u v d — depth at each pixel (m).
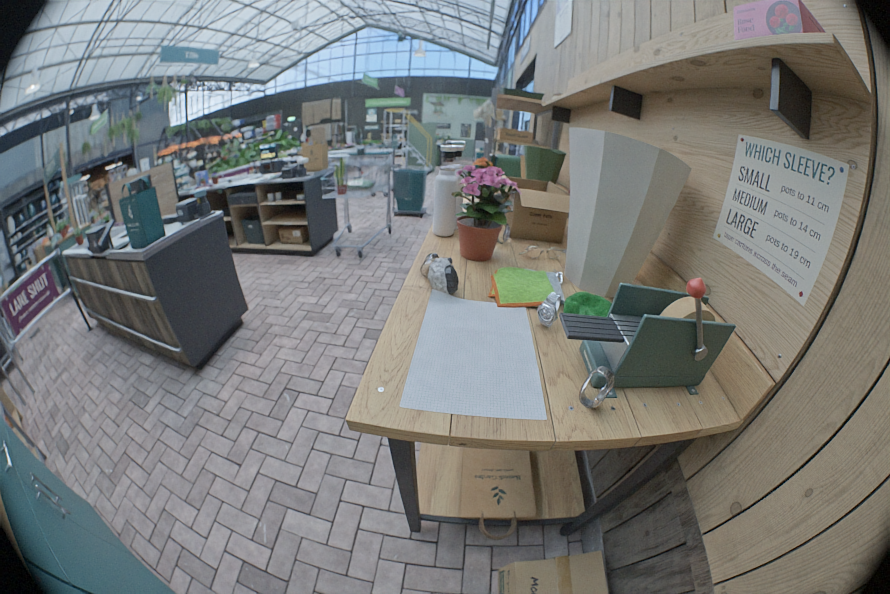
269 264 2.655
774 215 0.293
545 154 1.349
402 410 0.376
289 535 0.757
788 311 0.267
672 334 0.354
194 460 0.890
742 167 0.360
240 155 8.367
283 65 10.349
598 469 0.896
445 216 0.908
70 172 2.586
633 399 0.400
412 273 0.717
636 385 0.416
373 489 1.008
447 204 0.887
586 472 0.979
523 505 0.808
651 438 0.340
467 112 12.081
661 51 0.528
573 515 0.788
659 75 0.470
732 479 0.318
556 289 0.653
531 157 1.406
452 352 0.484
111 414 0.850
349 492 0.979
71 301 1.579
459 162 12.249
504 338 0.523
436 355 0.474
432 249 0.856
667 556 0.389
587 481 0.948
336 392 1.436
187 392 1.209
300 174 2.374
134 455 0.743
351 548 0.774
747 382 0.335
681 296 0.418
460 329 0.537
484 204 0.711
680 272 0.612
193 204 1.263
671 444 0.461
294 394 1.377
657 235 0.571
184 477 0.795
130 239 0.901
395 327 0.531
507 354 0.487
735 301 0.411
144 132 8.398
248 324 1.821
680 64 0.353
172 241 1.054
